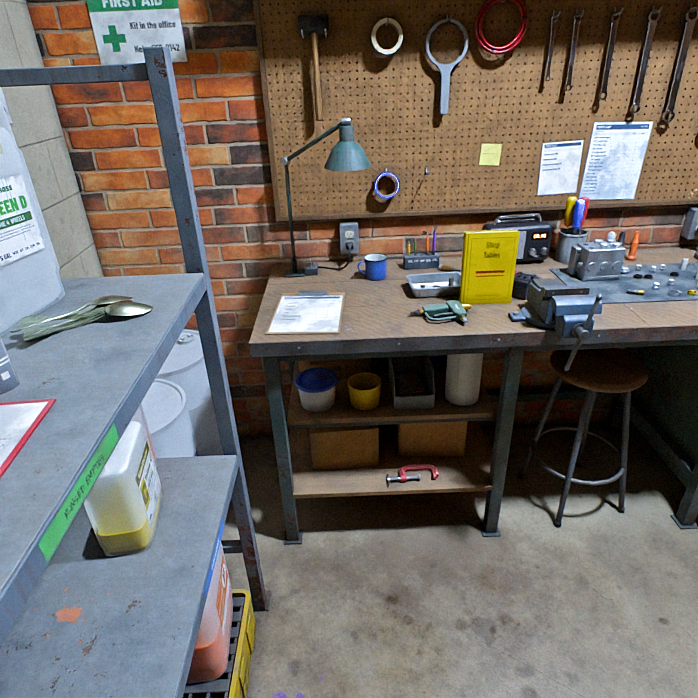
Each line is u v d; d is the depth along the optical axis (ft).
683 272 6.175
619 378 5.790
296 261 6.582
